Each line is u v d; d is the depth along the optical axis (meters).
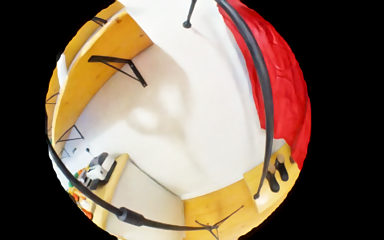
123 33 0.172
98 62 0.217
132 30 0.183
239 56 0.395
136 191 0.534
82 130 0.562
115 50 0.229
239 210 0.560
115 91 0.462
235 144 0.628
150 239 0.292
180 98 0.490
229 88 0.468
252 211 0.462
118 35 0.166
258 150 0.677
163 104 0.501
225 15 0.213
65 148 0.677
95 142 0.607
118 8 0.220
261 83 0.158
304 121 0.120
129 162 0.632
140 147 0.618
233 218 0.518
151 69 0.427
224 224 0.507
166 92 0.476
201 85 0.464
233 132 0.584
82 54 0.129
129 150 0.630
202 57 0.407
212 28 0.339
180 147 0.620
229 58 0.403
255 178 0.645
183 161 0.677
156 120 0.538
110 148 0.627
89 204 0.290
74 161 0.763
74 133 0.576
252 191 0.568
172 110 0.515
